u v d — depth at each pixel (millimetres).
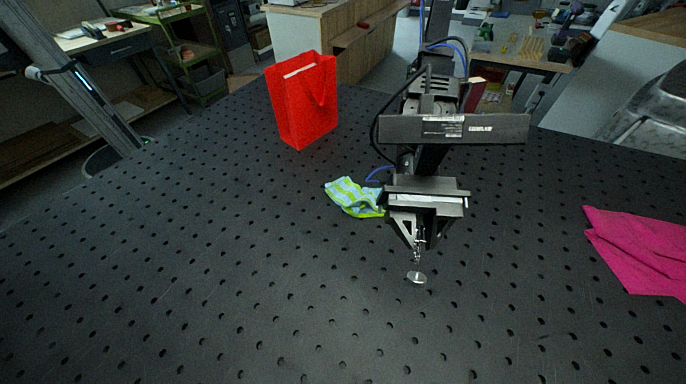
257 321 472
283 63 711
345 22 2273
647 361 411
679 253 518
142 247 590
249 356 435
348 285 513
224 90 3036
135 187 727
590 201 638
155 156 823
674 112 841
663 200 632
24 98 2065
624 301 475
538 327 450
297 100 698
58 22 2075
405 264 540
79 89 1381
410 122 202
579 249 550
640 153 754
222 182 730
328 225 615
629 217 590
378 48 3189
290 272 536
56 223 647
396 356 428
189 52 2400
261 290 512
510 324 455
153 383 414
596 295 484
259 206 663
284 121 788
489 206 638
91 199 701
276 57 2451
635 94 1012
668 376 397
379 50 3243
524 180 695
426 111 209
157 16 1978
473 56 1578
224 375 418
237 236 605
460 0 4470
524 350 427
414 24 4599
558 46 1592
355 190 648
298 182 719
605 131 1014
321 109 796
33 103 2118
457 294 494
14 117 2055
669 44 1325
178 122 2577
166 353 442
